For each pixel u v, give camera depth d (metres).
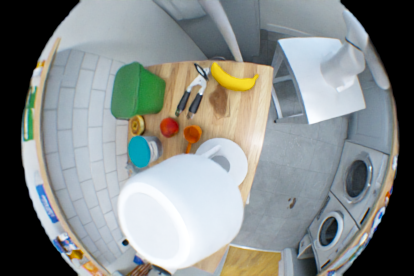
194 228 0.105
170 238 0.105
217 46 0.987
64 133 0.255
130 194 0.131
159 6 0.449
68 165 0.278
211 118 0.445
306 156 1.115
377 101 0.310
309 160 1.106
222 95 0.424
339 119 0.931
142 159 0.442
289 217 1.219
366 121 0.525
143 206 0.122
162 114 0.506
